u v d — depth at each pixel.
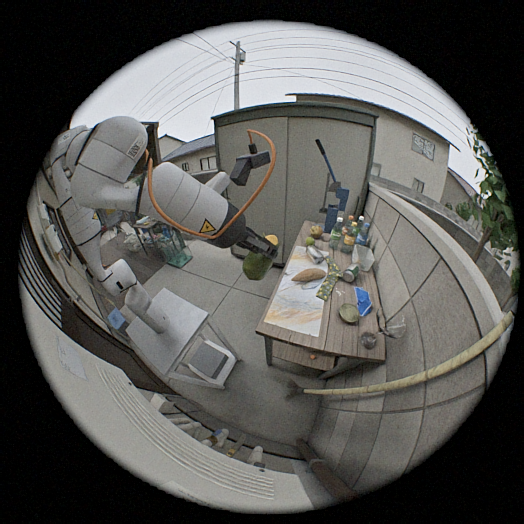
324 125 0.791
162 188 0.109
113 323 0.994
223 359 0.897
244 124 0.949
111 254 2.454
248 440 0.470
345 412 0.427
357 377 0.524
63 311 0.220
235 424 0.654
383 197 0.691
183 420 0.279
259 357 1.114
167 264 2.091
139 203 0.099
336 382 0.726
